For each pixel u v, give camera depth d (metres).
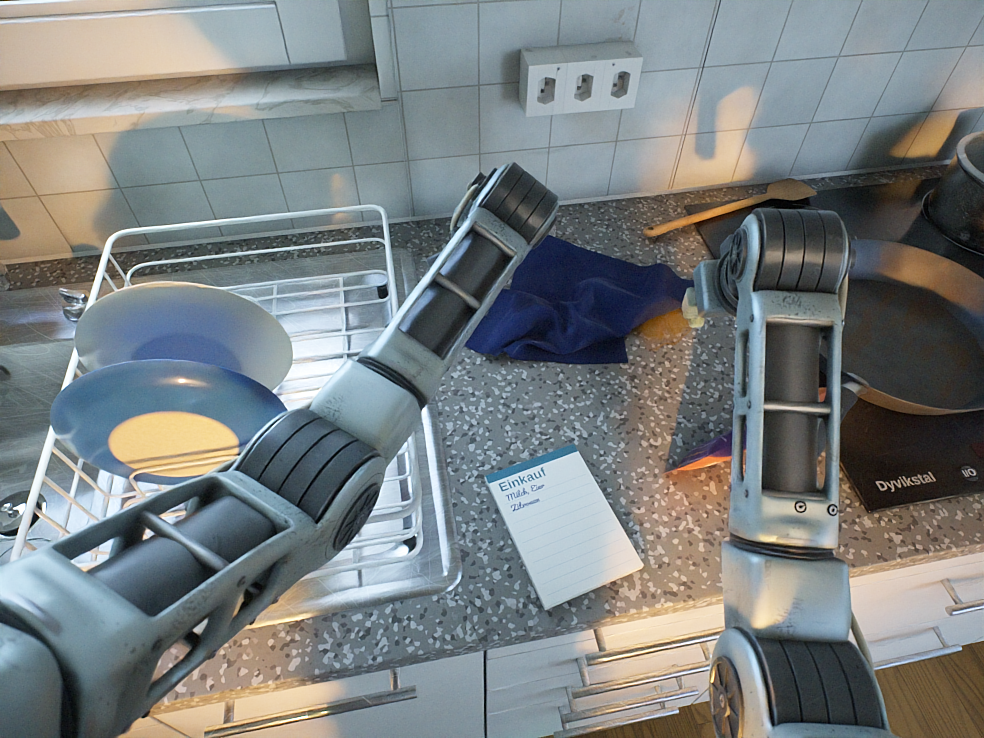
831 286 0.454
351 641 0.580
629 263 0.908
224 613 0.342
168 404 0.528
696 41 0.837
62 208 0.848
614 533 0.641
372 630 0.586
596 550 0.630
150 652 0.285
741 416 0.482
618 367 0.789
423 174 0.912
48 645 0.254
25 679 0.225
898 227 0.962
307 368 0.785
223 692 0.553
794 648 0.411
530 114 0.821
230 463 0.452
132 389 0.513
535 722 1.077
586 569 0.618
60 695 0.238
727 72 0.880
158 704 0.545
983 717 1.363
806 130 0.979
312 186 0.893
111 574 0.309
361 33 0.808
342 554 0.636
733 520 0.457
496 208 0.576
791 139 0.987
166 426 0.544
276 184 0.880
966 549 0.653
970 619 1.112
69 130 0.752
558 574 0.614
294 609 0.593
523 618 0.595
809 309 0.448
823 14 0.842
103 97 0.771
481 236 0.568
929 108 0.991
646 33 0.817
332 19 0.768
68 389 0.514
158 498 0.359
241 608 0.395
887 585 0.824
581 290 0.848
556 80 0.793
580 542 0.635
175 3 0.735
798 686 0.391
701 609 0.746
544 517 0.651
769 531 0.430
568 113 0.882
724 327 0.834
